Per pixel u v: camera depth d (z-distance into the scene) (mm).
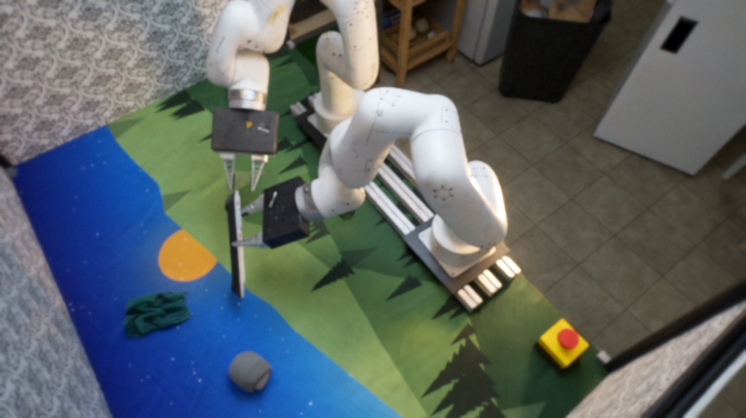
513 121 2360
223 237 1158
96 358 1002
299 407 950
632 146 2196
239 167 1274
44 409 715
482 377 982
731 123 1883
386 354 1007
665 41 1783
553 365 987
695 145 2031
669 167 2206
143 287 1088
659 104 1980
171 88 1406
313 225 1177
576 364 997
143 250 1139
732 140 2294
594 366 995
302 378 980
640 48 2115
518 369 991
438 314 1054
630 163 2219
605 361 983
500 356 1005
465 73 2546
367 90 2476
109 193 1227
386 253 1135
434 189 682
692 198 2114
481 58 2482
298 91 1429
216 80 944
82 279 1098
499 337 1027
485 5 2278
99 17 1149
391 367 992
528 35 2100
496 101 2434
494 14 2262
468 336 1028
